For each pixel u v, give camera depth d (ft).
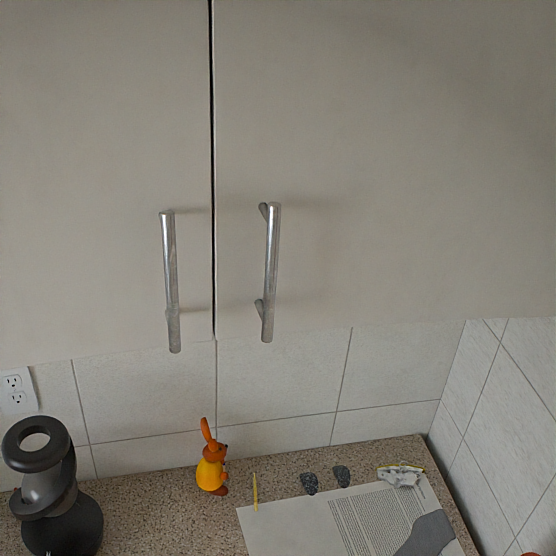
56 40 1.216
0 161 1.448
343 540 3.644
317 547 3.620
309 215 1.736
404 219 1.778
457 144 1.571
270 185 1.642
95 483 4.000
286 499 3.866
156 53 1.290
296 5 1.217
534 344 2.776
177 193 1.624
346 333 3.410
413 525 3.685
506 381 3.113
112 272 1.795
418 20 1.252
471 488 3.696
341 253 1.858
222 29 1.258
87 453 3.837
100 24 1.204
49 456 2.950
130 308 1.909
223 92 1.400
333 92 1.426
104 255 1.744
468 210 1.766
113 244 1.720
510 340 2.999
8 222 1.597
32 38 1.199
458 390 3.703
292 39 1.294
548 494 2.830
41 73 1.279
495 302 2.094
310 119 1.487
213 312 2.019
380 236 1.822
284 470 4.024
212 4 1.201
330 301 2.005
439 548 3.556
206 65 1.334
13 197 1.540
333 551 3.596
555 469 2.744
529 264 1.964
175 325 1.816
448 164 1.627
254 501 3.847
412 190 1.695
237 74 1.363
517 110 1.473
